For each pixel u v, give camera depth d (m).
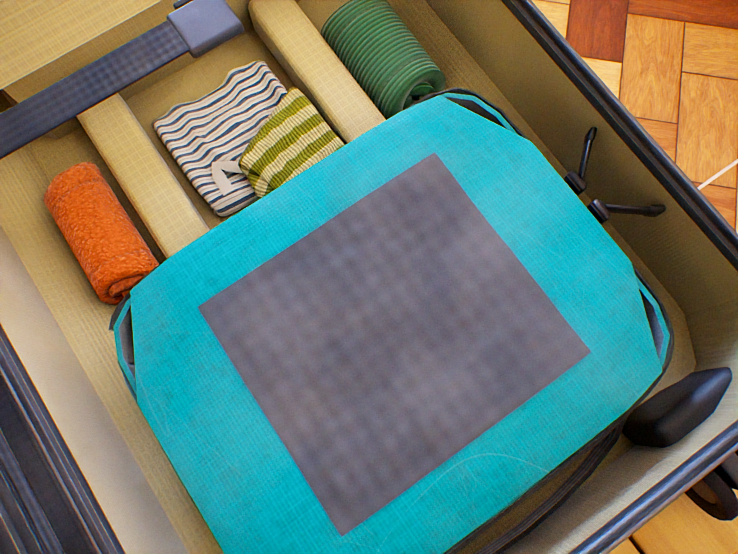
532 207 0.331
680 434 0.327
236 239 0.328
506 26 0.372
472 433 0.299
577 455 0.306
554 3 1.073
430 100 0.352
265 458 0.299
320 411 0.303
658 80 1.035
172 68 0.459
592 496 0.333
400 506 0.293
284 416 0.303
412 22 0.453
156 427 0.306
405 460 0.296
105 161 0.415
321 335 0.312
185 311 0.317
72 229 0.396
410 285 0.319
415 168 0.335
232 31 0.347
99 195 0.405
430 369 0.308
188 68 0.466
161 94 0.460
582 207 0.335
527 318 0.315
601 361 0.310
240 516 0.293
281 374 0.307
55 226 0.424
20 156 0.440
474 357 0.310
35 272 0.395
